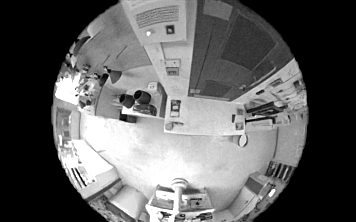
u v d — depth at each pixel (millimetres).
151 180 1257
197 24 126
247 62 225
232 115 813
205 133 801
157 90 847
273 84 220
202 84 577
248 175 1073
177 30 134
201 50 261
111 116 1061
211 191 1121
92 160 813
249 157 1216
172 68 410
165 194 973
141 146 1415
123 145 1427
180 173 1284
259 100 803
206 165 1291
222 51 231
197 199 884
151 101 976
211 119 824
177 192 885
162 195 944
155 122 1491
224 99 805
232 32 110
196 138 1405
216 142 1369
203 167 1287
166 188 1206
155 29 123
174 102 871
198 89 672
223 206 855
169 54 305
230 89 555
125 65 490
